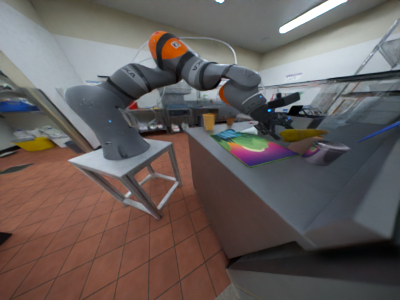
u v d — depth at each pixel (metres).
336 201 0.164
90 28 1.615
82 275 0.513
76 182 1.092
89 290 0.472
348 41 1.820
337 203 0.152
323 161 0.271
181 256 0.576
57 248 0.606
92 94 0.343
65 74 1.531
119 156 0.489
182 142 2.145
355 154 0.351
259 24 1.928
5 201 0.885
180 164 1.406
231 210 0.354
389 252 0.082
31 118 1.878
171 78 0.479
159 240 0.642
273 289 0.184
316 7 1.543
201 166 0.556
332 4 1.438
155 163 1.426
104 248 0.606
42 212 0.800
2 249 0.601
